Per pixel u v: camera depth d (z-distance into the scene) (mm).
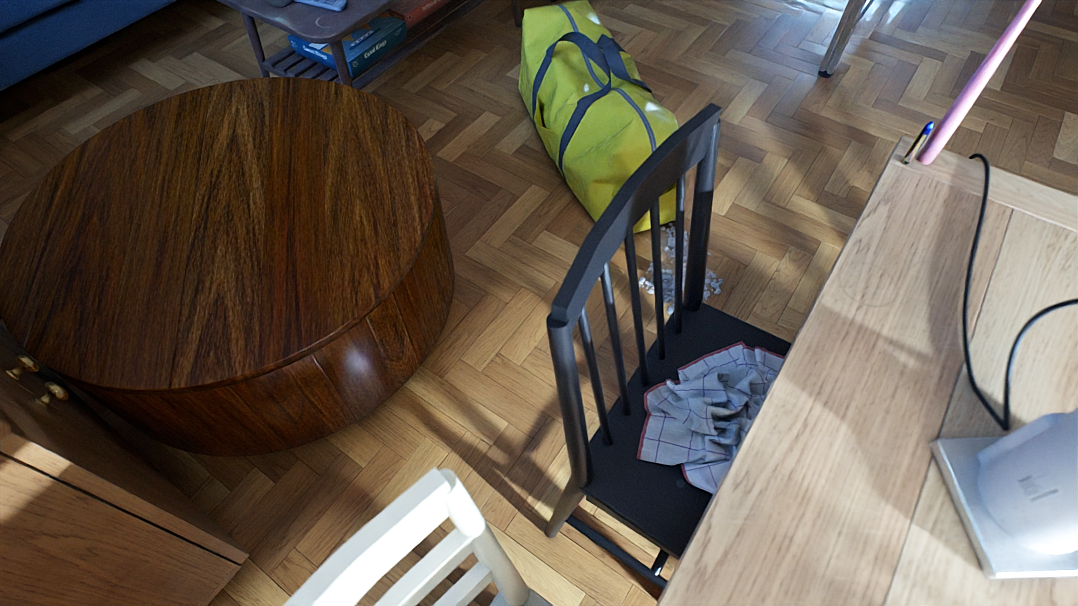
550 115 1746
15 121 2087
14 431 590
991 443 570
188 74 2233
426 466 1348
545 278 1652
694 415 903
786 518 547
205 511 1298
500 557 633
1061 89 2101
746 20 2387
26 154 1986
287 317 1107
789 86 2135
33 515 644
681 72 2193
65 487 661
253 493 1319
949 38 2293
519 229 1758
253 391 1089
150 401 1065
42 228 1246
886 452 581
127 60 2292
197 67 2258
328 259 1186
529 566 1223
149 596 871
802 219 1764
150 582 858
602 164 1546
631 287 778
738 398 890
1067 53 2225
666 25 2375
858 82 2142
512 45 2311
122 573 801
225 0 1739
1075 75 2146
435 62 2253
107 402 1123
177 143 1397
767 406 611
